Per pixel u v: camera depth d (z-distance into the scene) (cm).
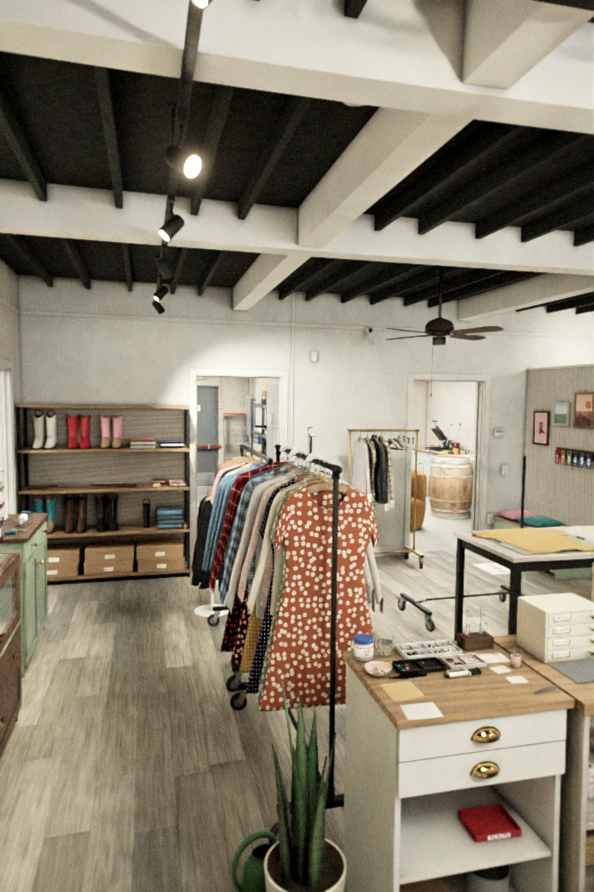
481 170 312.9
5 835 259.1
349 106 246.3
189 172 196.3
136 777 297.1
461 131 268.2
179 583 602.4
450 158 292.4
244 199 343.1
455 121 207.8
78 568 606.0
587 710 191.3
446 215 358.5
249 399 1180.0
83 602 545.1
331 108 248.1
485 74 178.4
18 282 597.6
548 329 746.4
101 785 291.1
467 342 721.2
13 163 312.7
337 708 363.7
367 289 599.1
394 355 699.8
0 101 231.8
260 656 280.7
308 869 196.4
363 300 685.5
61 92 239.3
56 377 612.6
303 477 280.3
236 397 1252.0
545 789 203.3
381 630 486.2
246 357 658.0
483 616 521.3
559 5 148.2
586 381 645.8
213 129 245.6
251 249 378.1
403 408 707.8
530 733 192.2
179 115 192.0
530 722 191.9
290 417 675.3
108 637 466.8
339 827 264.4
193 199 339.0
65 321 610.6
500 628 494.7
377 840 199.0
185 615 514.6
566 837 201.9
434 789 185.2
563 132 260.1
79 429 620.5
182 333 639.4
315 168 311.7
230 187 341.1
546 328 745.6
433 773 184.7
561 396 683.9
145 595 565.3
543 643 220.0
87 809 274.6
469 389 1125.6
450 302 711.8
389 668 211.1
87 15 157.5
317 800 197.6
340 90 183.8
